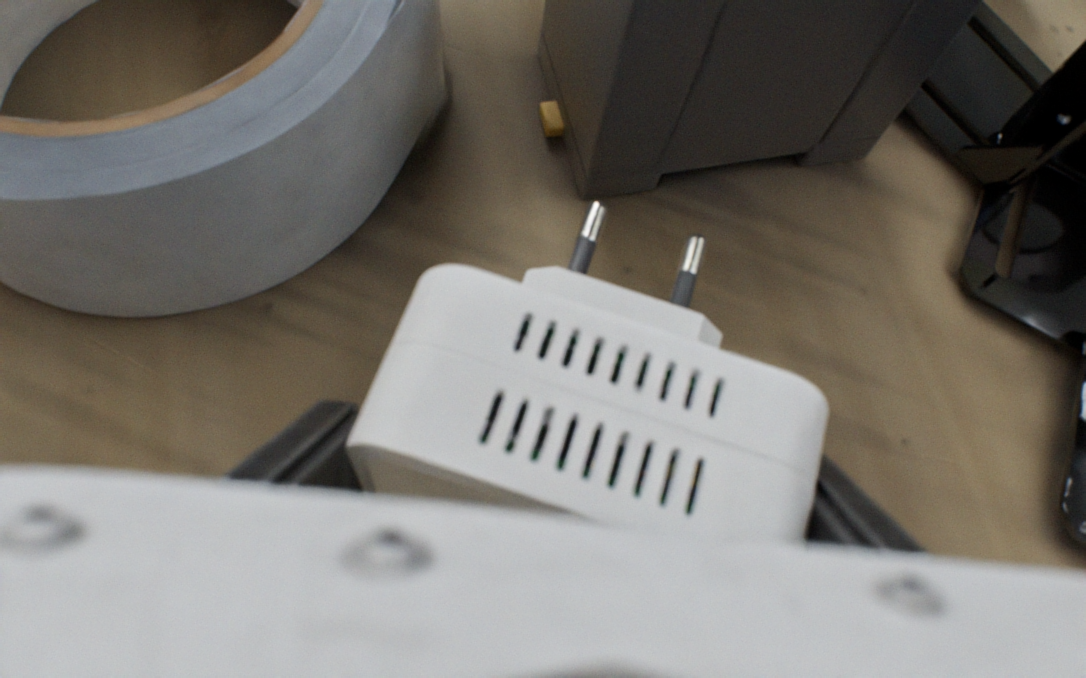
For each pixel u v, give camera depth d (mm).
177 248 148
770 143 188
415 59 169
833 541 96
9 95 186
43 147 131
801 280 189
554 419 99
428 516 51
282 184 148
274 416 163
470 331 103
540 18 212
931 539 167
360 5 149
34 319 166
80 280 152
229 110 137
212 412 162
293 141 141
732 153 188
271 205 150
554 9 184
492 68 204
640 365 107
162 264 151
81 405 160
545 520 53
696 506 97
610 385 102
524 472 96
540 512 102
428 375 100
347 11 149
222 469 158
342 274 177
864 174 203
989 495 172
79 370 163
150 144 133
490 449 97
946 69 214
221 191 139
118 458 157
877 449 174
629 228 189
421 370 100
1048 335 187
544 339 108
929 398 180
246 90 139
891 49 165
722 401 103
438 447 97
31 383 160
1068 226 199
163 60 195
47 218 132
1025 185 207
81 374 162
